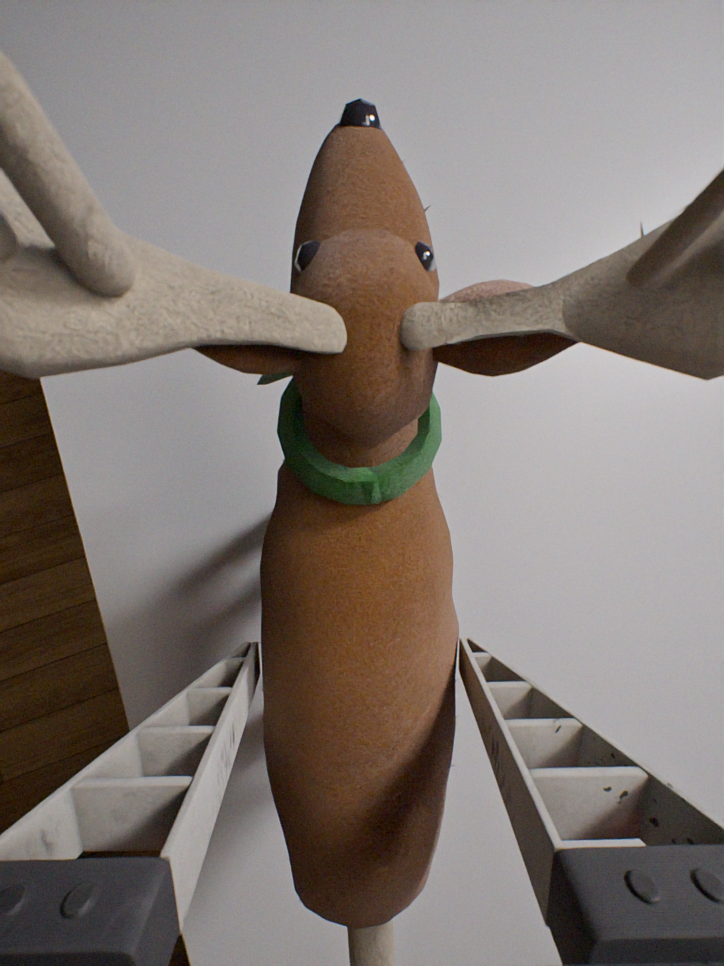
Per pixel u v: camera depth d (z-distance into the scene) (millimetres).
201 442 232
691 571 242
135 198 247
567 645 232
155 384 235
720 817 226
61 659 970
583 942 62
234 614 222
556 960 212
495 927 212
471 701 123
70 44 257
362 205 88
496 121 271
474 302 75
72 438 228
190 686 114
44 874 69
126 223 245
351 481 106
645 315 63
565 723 99
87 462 227
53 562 995
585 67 280
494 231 261
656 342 63
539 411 248
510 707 114
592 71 280
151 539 224
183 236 246
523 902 215
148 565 222
